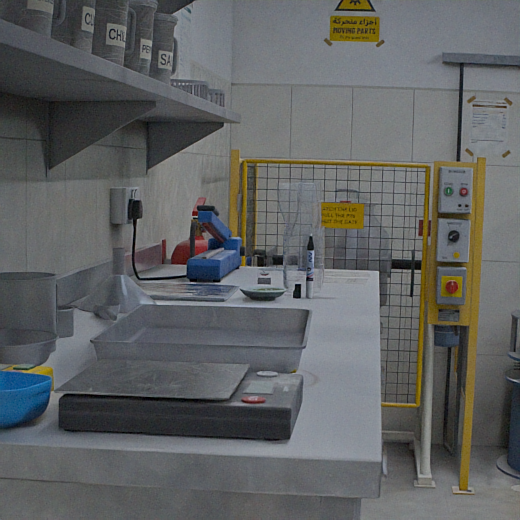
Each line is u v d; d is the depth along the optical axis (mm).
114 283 2034
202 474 1055
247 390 1156
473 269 3802
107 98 1900
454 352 4591
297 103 4430
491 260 4497
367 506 3790
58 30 1454
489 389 4610
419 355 3877
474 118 4381
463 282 3752
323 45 4372
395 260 4163
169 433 1100
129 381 1151
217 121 2809
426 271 3837
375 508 3769
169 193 3228
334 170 4475
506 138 4387
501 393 4610
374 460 1039
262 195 4522
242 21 4377
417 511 3745
